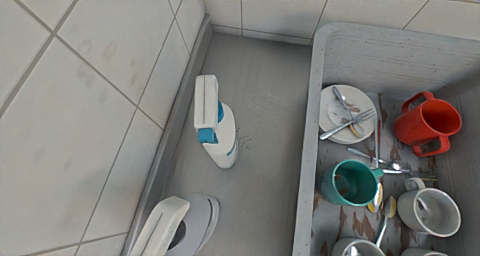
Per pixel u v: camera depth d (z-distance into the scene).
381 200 0.433
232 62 0.564
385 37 0.388
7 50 0.156
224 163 0.402
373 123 0.463
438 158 0.454
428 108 0.442
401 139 0.463
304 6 0.482
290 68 0.557
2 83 0.157
